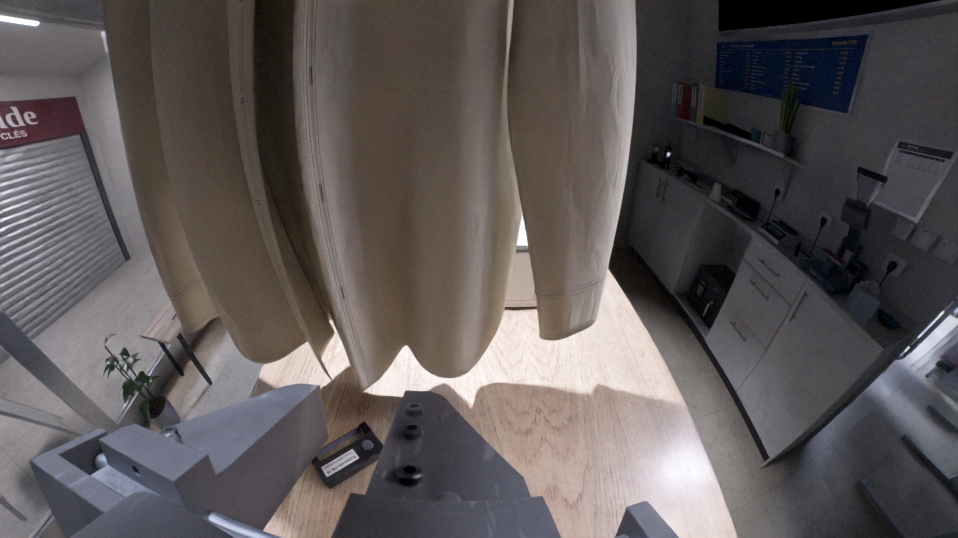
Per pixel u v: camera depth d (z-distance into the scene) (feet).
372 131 0.698
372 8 0.498
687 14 4.782
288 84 0.647
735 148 4.920
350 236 0.774
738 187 5.195
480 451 0.235
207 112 0.555
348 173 0.696
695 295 5.934
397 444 0.241
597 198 0.789
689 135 6.478
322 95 0.547
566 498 0.946
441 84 0.590
